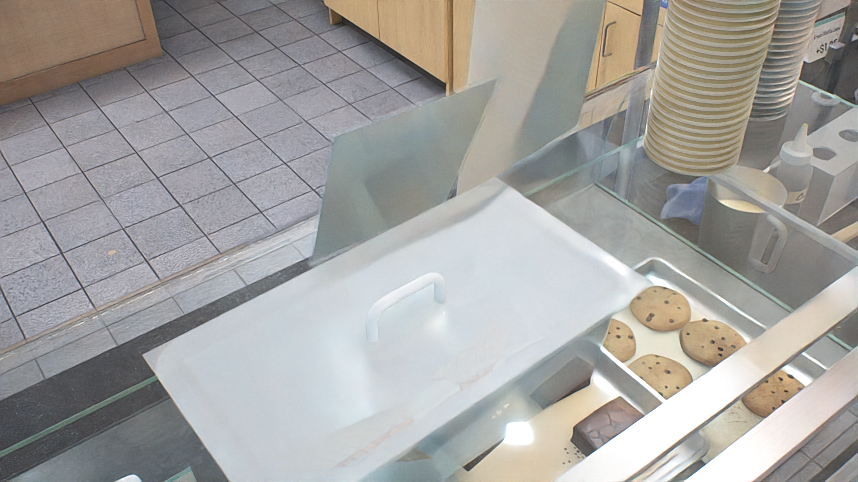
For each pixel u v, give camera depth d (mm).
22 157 3111
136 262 2642
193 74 3566
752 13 771
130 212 2841
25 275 2607
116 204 2877
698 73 818
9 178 3009
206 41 3799
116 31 3538
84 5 3402
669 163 894
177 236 2737
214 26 3915
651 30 1247
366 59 3635
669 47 835
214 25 3923
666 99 861
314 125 3236
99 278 2589
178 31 3883
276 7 4059
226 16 3995
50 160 3092
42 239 2740
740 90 827
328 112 3311
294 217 2800
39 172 3034
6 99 3396
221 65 3622
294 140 3158
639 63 1285
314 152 3094
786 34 898
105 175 3011
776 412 644
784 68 924
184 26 3922
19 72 3386
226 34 3849
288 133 3196
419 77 3508
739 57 802
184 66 3623
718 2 764
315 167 3020
